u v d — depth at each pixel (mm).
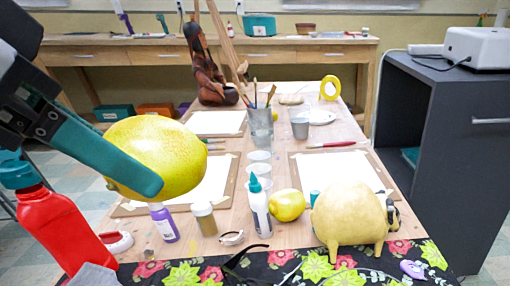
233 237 602
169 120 254
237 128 1139
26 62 144
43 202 420
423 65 1029
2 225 1933
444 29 3090
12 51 140
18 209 414
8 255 1713
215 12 1357
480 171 1070
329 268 566
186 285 527
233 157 934
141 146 231
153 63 2478
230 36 2475
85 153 186
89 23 2654
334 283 536
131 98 3096
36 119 157
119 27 2703
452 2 2944
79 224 472
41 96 215
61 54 2350
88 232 489
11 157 406
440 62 1089
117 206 711
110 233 583
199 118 1226
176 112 3158
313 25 2709
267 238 634
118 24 2688
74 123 175
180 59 2487
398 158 1440
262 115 985
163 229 589
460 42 963
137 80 2997
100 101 3053
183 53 2462
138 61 2454
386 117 1440
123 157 204
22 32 161
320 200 490
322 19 2883
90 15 2620
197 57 1268
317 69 3168
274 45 2517
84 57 2355
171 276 544
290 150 999
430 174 1047
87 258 495
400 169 1348
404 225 678
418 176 1046
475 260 1417
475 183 1104
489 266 1699
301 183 811
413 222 687
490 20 3096
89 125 244
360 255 595
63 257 467
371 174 857
